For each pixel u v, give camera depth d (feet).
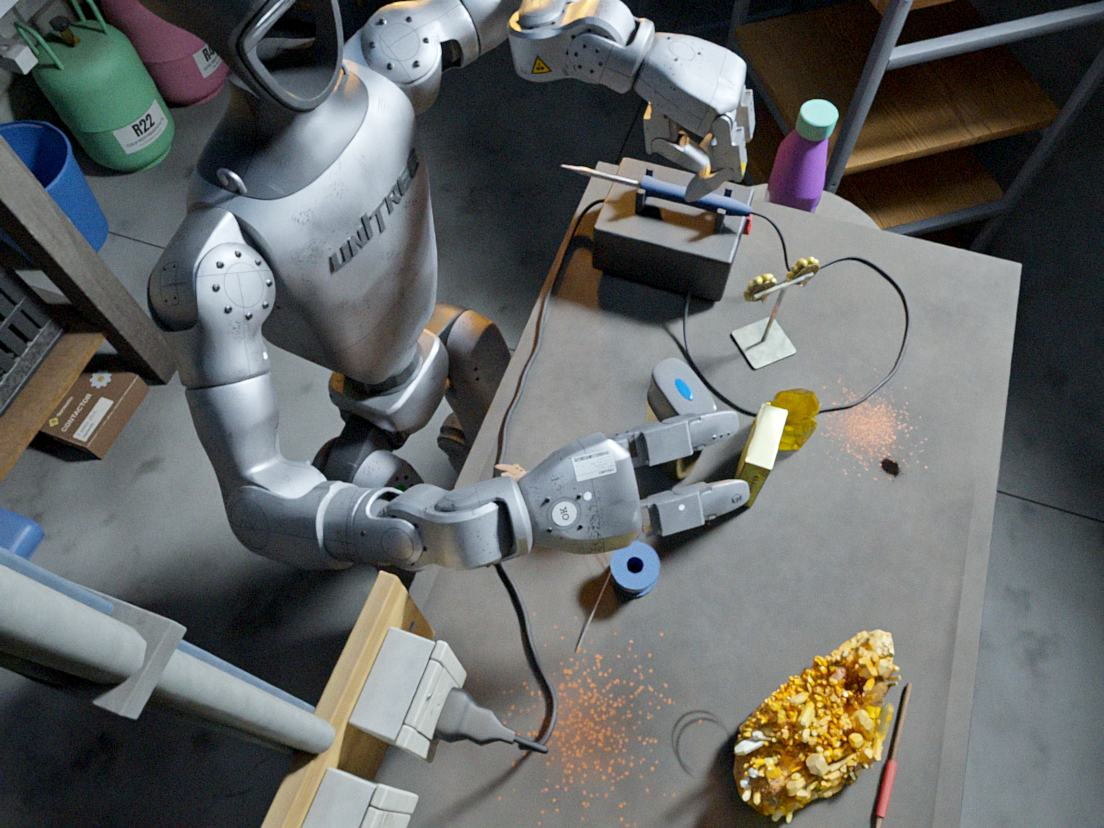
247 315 2.026
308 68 1.982
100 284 5.184
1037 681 4.977
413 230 2.462
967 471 2.601
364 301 2.412
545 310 2.914
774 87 5.241
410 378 3.157
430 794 2.196
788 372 2.788
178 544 5.520
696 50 2.171
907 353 2.812
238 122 2.050
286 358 6.202
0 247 6.782
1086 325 6.176
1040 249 6.524
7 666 0.815
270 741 1.508
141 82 6.599
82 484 5.746
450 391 3.810
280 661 5.138
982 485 2.577
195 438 5.898
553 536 1.923
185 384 2.056
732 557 2.486
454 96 7.506
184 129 7.385
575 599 2.436
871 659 2.216
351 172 2.172
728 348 2.839
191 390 2.055
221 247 1.986
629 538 1.973
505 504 2.034
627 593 2.429
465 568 1.877
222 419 2.048
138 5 6.583
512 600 2.439
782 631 2.378
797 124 3.400
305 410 5.986
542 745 1.956
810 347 2.833
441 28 2.363
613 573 2.368
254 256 2.054
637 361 2.822
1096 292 6.316
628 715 2.277
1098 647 5.064
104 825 4.722
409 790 2.201
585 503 1.918
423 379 3.195
